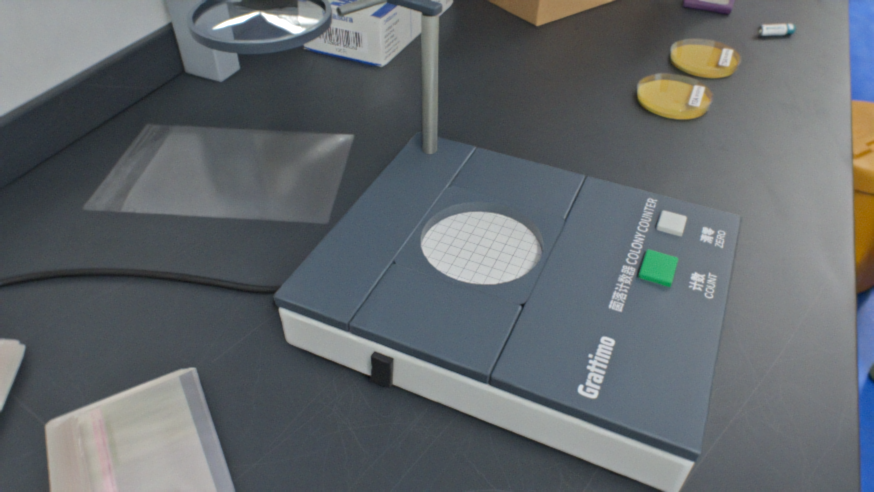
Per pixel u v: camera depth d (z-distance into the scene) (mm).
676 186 675
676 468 400
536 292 477
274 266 582
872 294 1739
